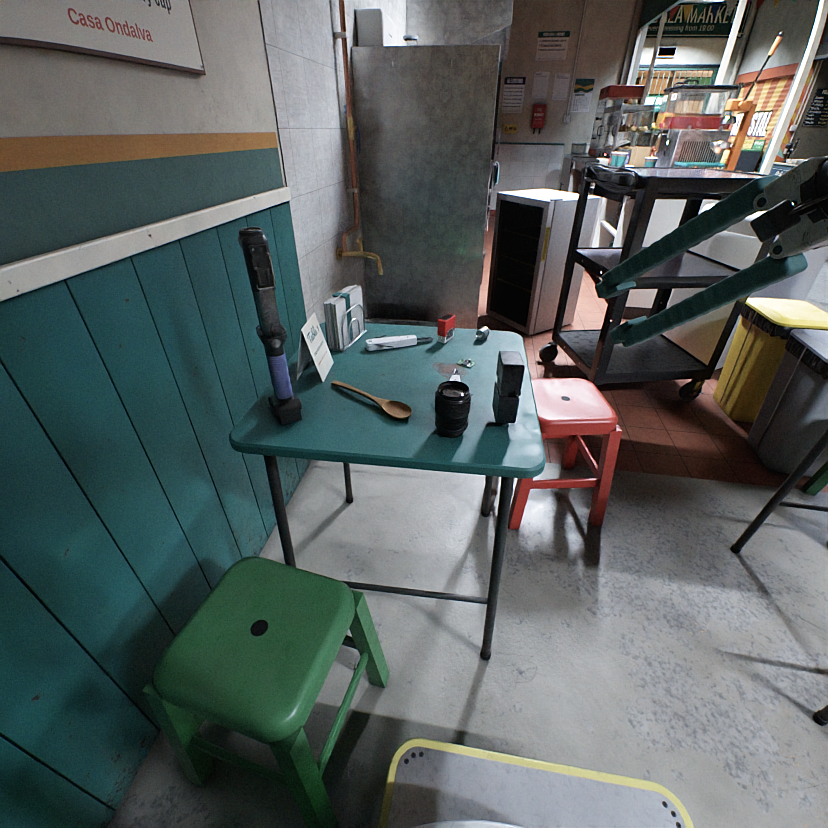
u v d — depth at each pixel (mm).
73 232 688
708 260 2094
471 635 1209
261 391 1342
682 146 3108
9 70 571
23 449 634
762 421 1858
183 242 927
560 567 1398
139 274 817
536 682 1104
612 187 1785
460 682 1104
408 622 1241
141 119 798
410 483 1727
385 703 1063
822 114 7309
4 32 545
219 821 876
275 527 1534
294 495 1667
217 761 961
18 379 617
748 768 949
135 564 879
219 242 1057
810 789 913
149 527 910
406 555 1438
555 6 5394
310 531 1520
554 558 1427
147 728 960
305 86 1439
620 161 3713
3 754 642
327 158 1691
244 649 733
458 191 2071
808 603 1286
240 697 667
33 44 586
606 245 4029
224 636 751
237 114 1088
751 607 1276
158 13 795
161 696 702
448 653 1167
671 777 938
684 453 1890
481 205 2090
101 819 848
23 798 678
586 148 5979
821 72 7002
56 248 663
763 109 8268
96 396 750
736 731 1010
